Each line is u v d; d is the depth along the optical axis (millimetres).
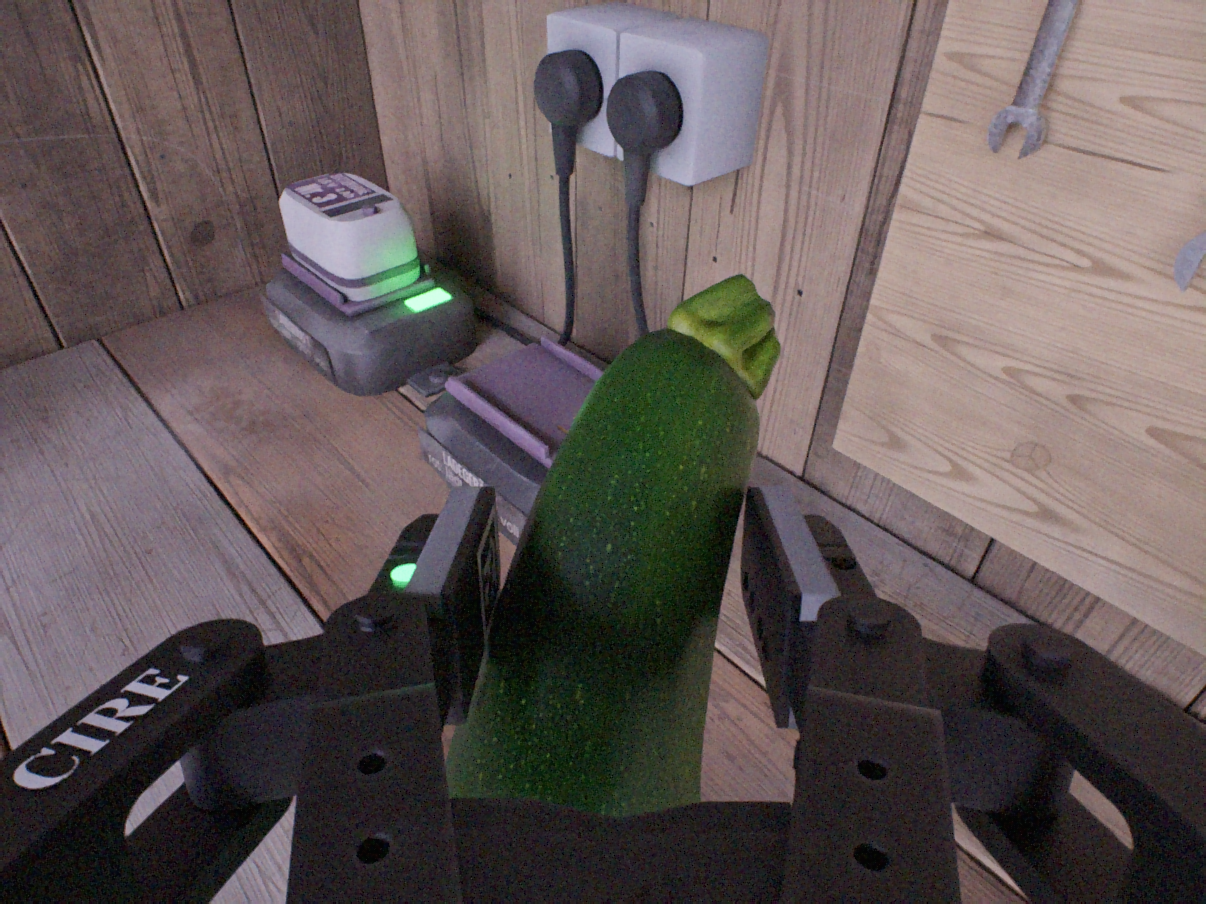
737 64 416
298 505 516
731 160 452
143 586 460
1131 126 302
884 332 425
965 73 338
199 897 84
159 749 77
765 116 446
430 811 61
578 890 61
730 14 435
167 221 689
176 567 472
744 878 62
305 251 622
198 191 695
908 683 82
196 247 717
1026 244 350
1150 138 299
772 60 428
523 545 130
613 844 65
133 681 84
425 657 87
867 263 438
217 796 90
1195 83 281
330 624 93
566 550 122
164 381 625
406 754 67
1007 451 400
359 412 596
